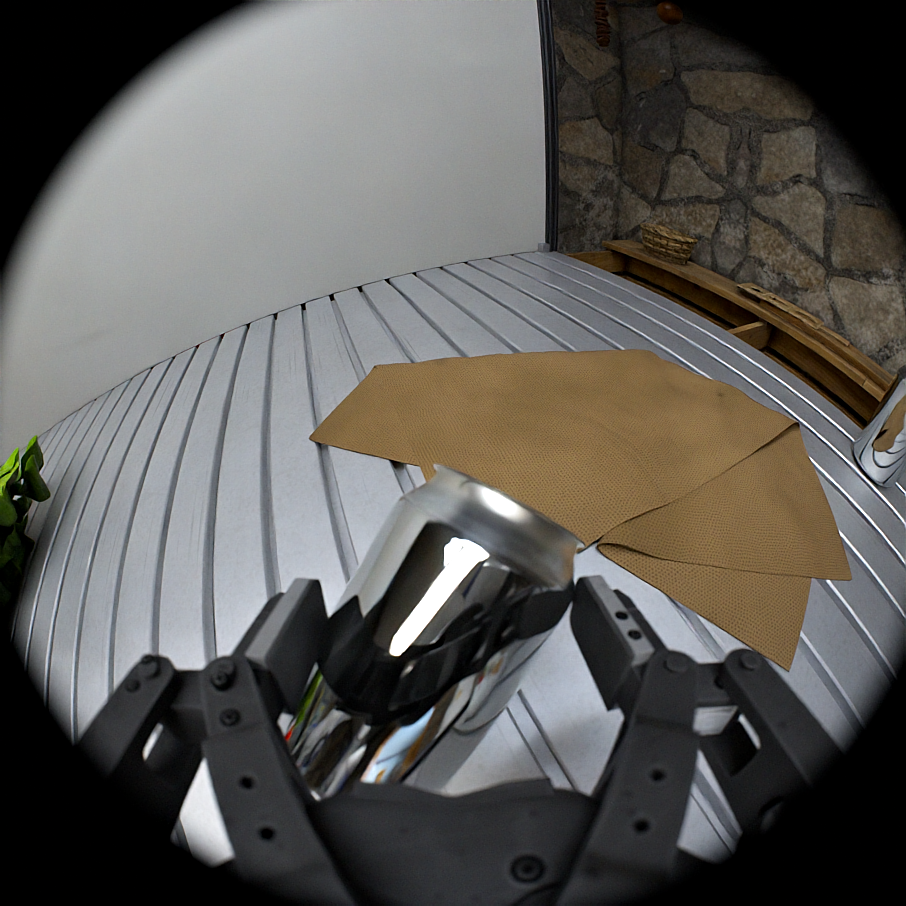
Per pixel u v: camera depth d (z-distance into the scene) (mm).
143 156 254
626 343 357
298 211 440
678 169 837
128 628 151
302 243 477
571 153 968
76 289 306
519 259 615
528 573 80
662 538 185
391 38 292
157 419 334
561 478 226
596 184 1085
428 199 514
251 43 216
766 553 163
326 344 407
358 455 260
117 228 299
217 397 348
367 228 508
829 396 628
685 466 220
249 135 324
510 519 87
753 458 216
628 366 305
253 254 450
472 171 505
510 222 599
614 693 66
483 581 78
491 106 428
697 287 947
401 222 524
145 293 389
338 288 555
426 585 79
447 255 599
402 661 74
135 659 136
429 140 442
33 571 168
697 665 55
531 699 135
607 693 69
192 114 255
